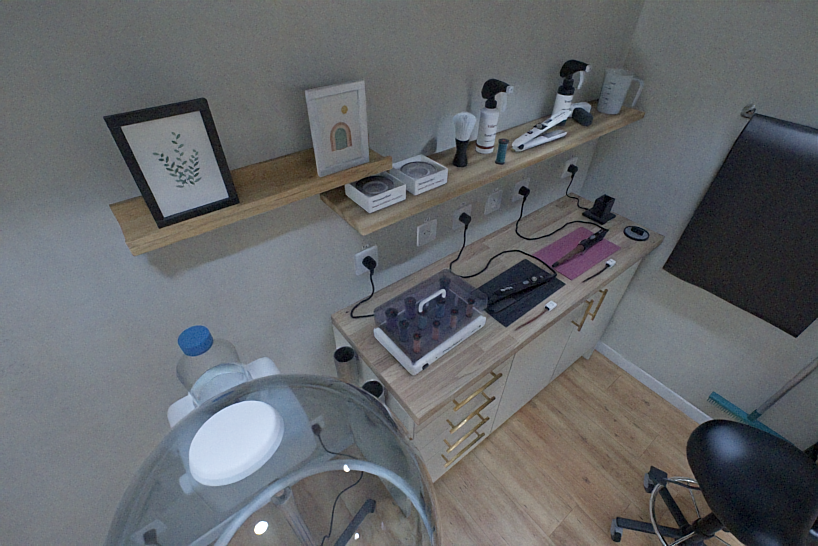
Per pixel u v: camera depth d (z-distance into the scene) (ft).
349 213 2.965
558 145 3.950
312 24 2.492
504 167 3.569
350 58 2.766
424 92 3.324
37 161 2.021
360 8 2.623
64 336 2.568
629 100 5.174
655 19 4.591
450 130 3.755
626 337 6.736
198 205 2.426
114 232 2.424
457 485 5.533
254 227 3.010
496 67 3.687
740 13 4.002
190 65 2.210
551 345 5.076
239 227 2.932
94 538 3.715
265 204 2.567
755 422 5.444
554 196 5.819
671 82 4.721
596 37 4.392
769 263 4.364
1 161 1.937
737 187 4.302
